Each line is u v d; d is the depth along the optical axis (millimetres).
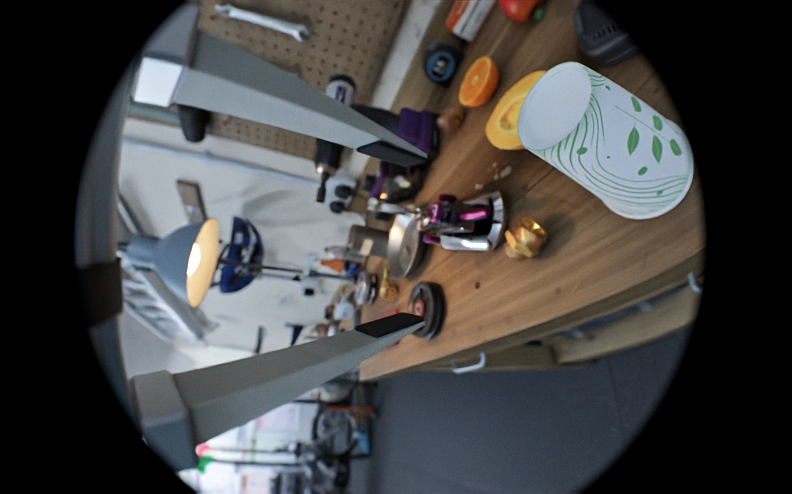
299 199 968
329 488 3407
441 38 517
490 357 795
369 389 3124
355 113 94
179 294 347
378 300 691
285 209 1014
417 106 649
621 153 136
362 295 693
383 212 693
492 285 321
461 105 474
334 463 3172
